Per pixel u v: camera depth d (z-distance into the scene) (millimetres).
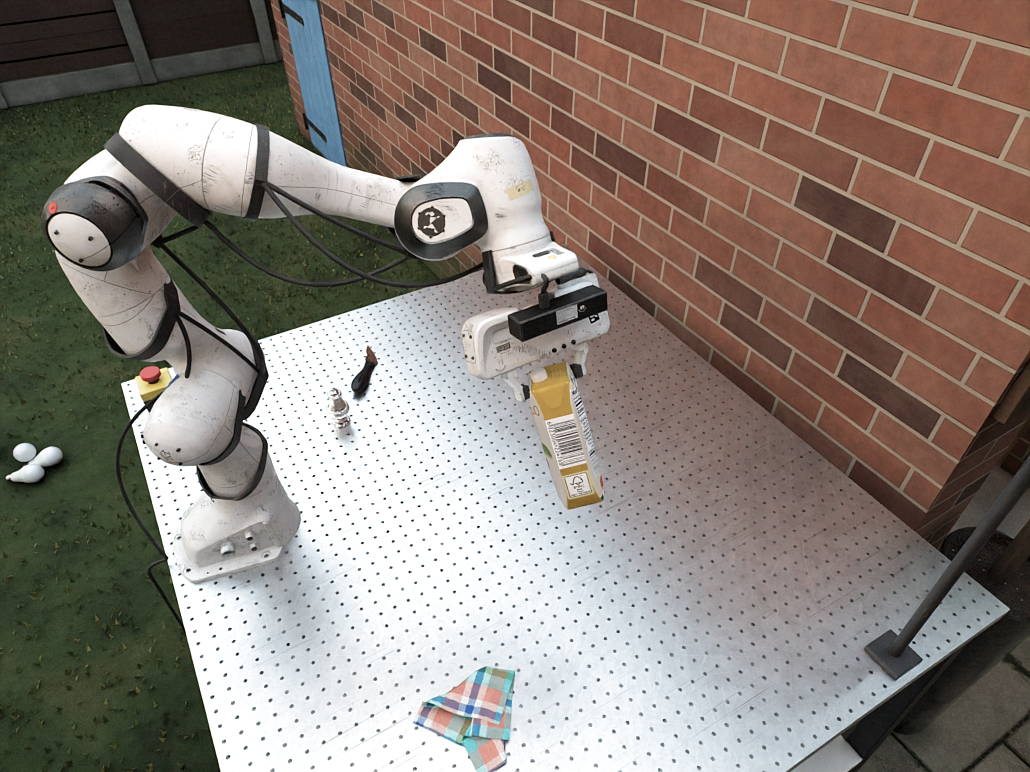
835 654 1144
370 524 1334
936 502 1451
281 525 1280
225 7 5343
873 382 1452
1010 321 1176
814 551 1291
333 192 912
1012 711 1907
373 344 1731
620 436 1498
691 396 1587
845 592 1223
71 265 908
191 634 1175
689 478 1412
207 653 1150
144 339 974
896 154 1240
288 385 1623
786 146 1429
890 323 1369
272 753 1037
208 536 1224
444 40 2519
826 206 1398
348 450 1474
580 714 1073
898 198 1265
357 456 1461
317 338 1756
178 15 5221
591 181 2051
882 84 1218
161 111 803
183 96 5194
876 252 1340
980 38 1069
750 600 1212
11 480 2503
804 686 1104
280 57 5727
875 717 1507
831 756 1598
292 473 1429
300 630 1177
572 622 1184
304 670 1127
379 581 1244
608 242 2086
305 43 3917
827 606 1204
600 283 1918
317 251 3632
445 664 1132
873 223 1324
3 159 4425
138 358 986
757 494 1381
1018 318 1164
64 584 2212
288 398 1598
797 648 1149
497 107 2365
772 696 1092
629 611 1198
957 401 1308
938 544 1706
